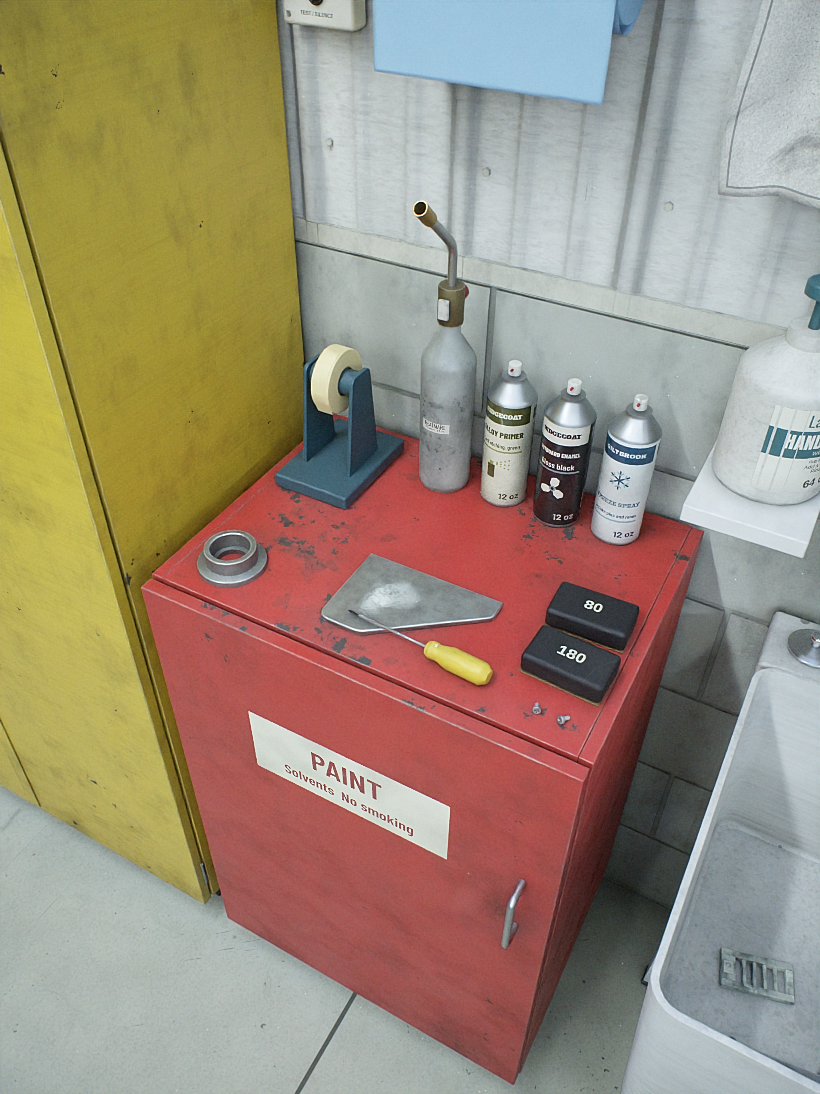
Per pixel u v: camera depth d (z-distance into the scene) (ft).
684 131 3.178
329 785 3.935
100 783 5.327
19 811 6.457
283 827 4.427
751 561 4.062
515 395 3.779
